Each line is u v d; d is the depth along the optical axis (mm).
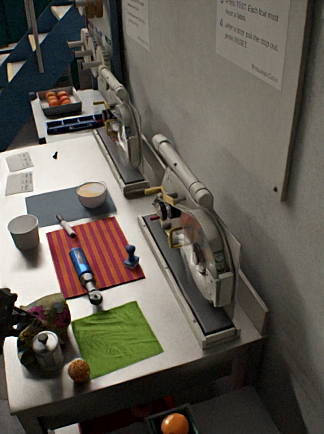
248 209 997
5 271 1208
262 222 944
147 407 1508
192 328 1021
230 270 898
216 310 1024
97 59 1923
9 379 923
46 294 1134
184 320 1055
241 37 807
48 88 2829
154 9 1243
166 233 1265
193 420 941
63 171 1656
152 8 1258
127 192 1506
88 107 2233
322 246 743
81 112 2181
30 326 956
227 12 833
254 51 776
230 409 1004
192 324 1008
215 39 915
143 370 942
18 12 4034
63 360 965
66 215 1419
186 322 1050
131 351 983
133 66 1681
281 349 986
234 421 979
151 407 1509
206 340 965
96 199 1404
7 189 1559
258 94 802
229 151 986
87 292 1133
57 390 902
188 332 1025
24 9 4038
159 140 1088
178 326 1041
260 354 1112
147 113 1640
